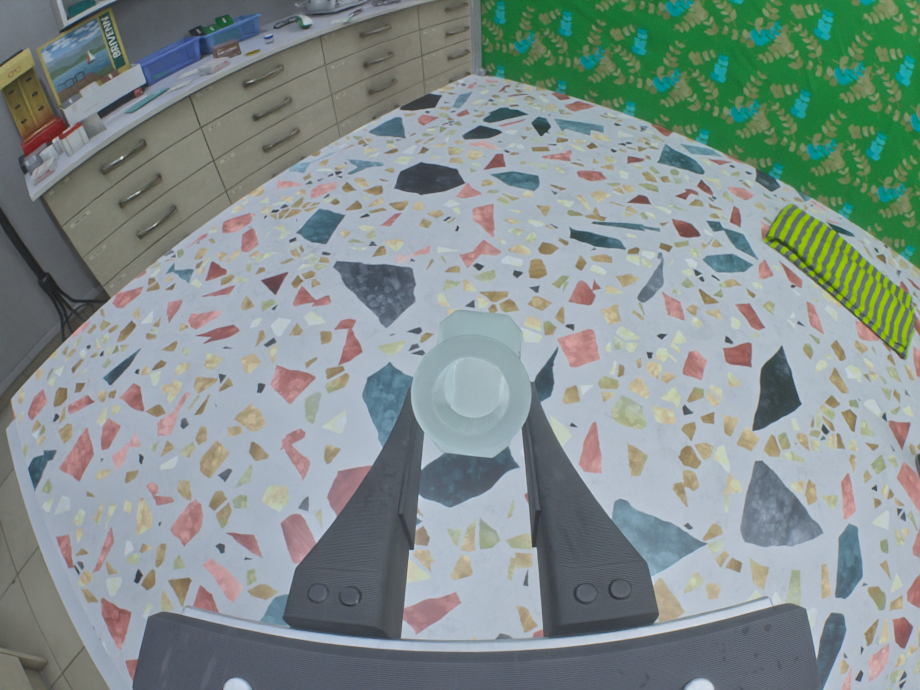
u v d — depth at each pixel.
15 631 0.786
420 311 0.549
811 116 0.606
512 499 0.403
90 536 0.367
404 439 0.118
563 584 0.077
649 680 0.053
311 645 0.064
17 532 1.031
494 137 0.821
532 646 0.072
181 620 0.066
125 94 1.204
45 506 0.382
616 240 0.620
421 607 0.344
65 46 0.931
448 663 0.061
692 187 0.712
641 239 0.621
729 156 0.795
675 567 0.349
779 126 0.671
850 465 0.381
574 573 0.079
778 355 0.484
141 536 0.374
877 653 0.238
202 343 0.534
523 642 0.073
